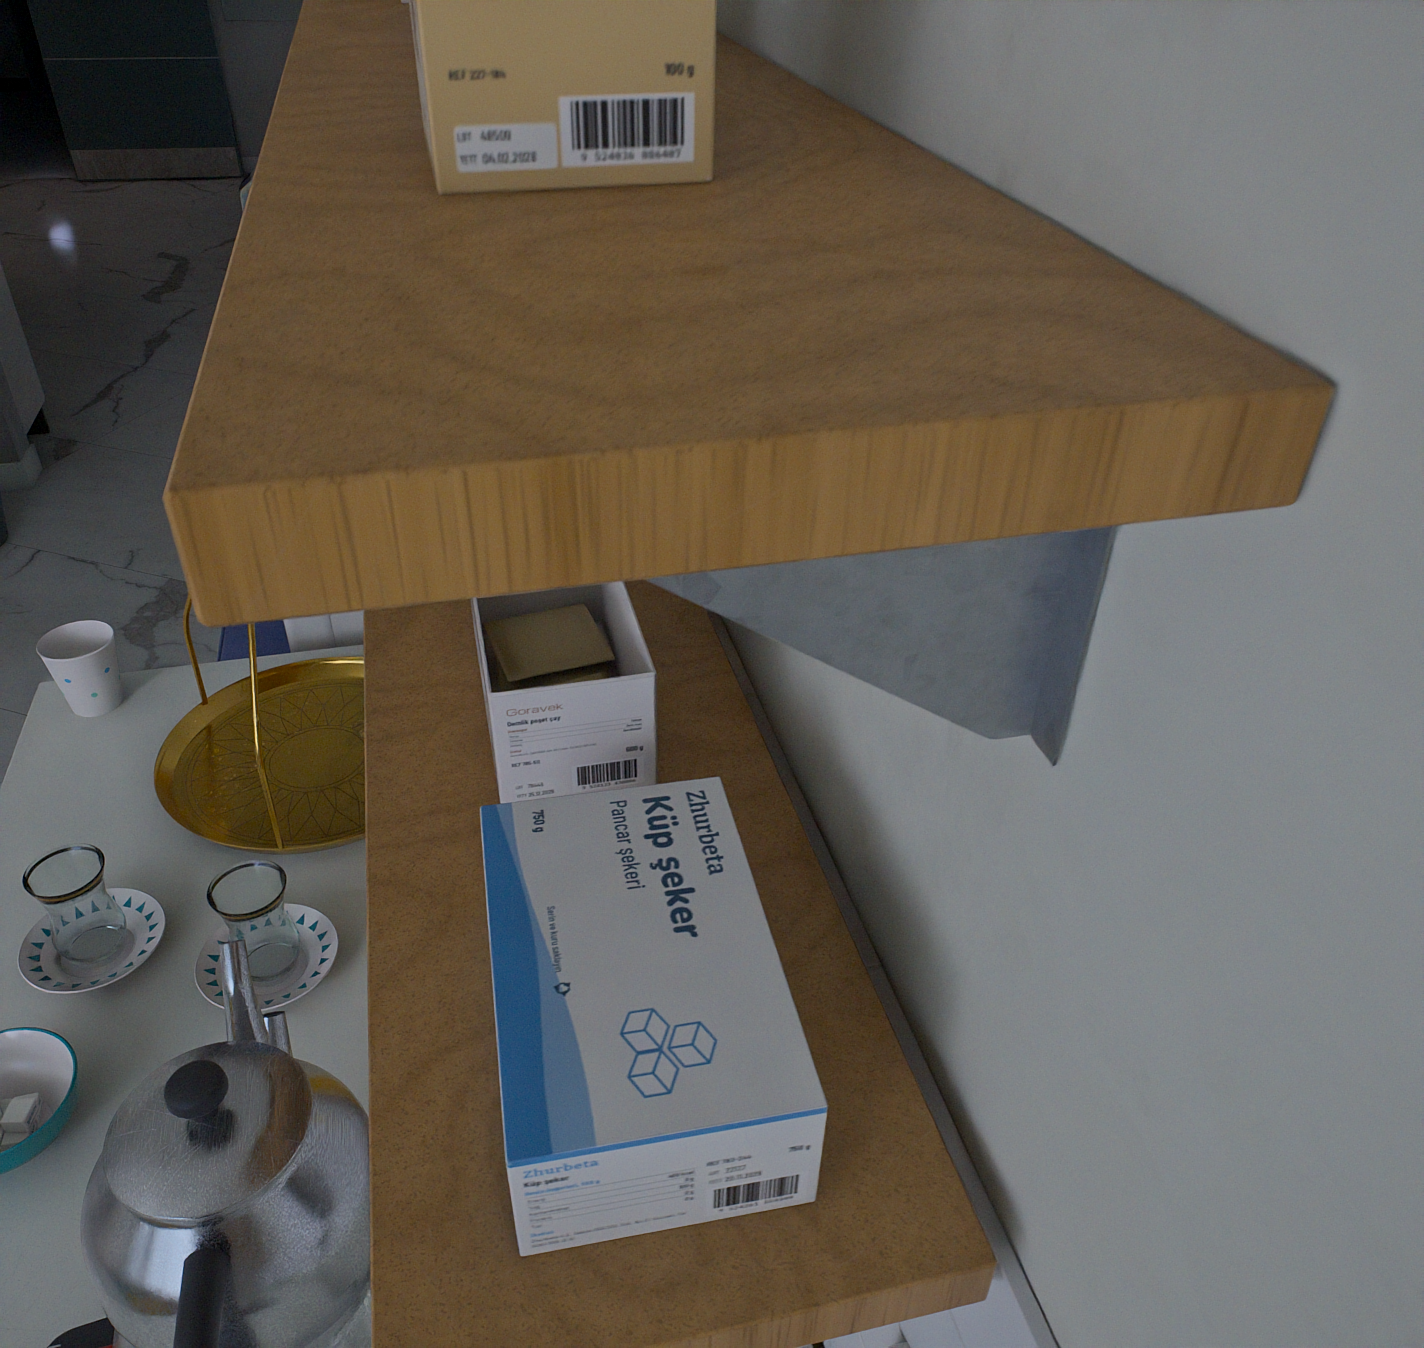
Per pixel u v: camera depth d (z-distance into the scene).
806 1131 0.371
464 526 0.185
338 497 0.178
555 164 0.311
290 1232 0.540
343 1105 0.595
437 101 0.296
